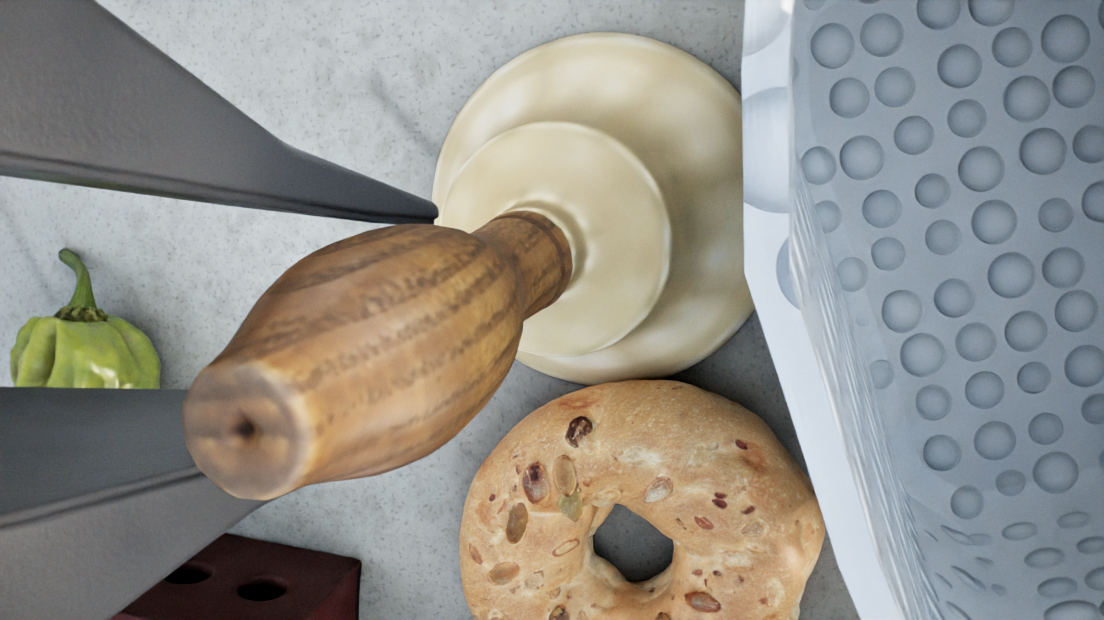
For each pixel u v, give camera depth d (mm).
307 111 247
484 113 224
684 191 194
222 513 104
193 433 85
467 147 224
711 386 237
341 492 267
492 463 230
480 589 234
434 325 98
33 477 92
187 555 101
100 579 92
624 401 220
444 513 261
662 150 194
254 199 102
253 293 261
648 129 197
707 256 206
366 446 91
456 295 104
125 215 265
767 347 232
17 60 78
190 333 268
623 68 214
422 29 236
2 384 288
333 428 85
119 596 94
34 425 109
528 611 232
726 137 213
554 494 222
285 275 100
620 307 181
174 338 270
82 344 244
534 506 227
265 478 84
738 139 214
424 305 99
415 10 235
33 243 275
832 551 238
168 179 92
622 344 212
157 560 97
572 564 236
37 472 94
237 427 84
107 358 246
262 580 255
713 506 215
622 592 238
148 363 257
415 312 97
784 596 216
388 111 242
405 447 97
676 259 187
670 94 211
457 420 104
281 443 83
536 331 185
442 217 187
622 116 197
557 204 172
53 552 87
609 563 244
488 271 115
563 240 161
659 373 232
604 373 233
